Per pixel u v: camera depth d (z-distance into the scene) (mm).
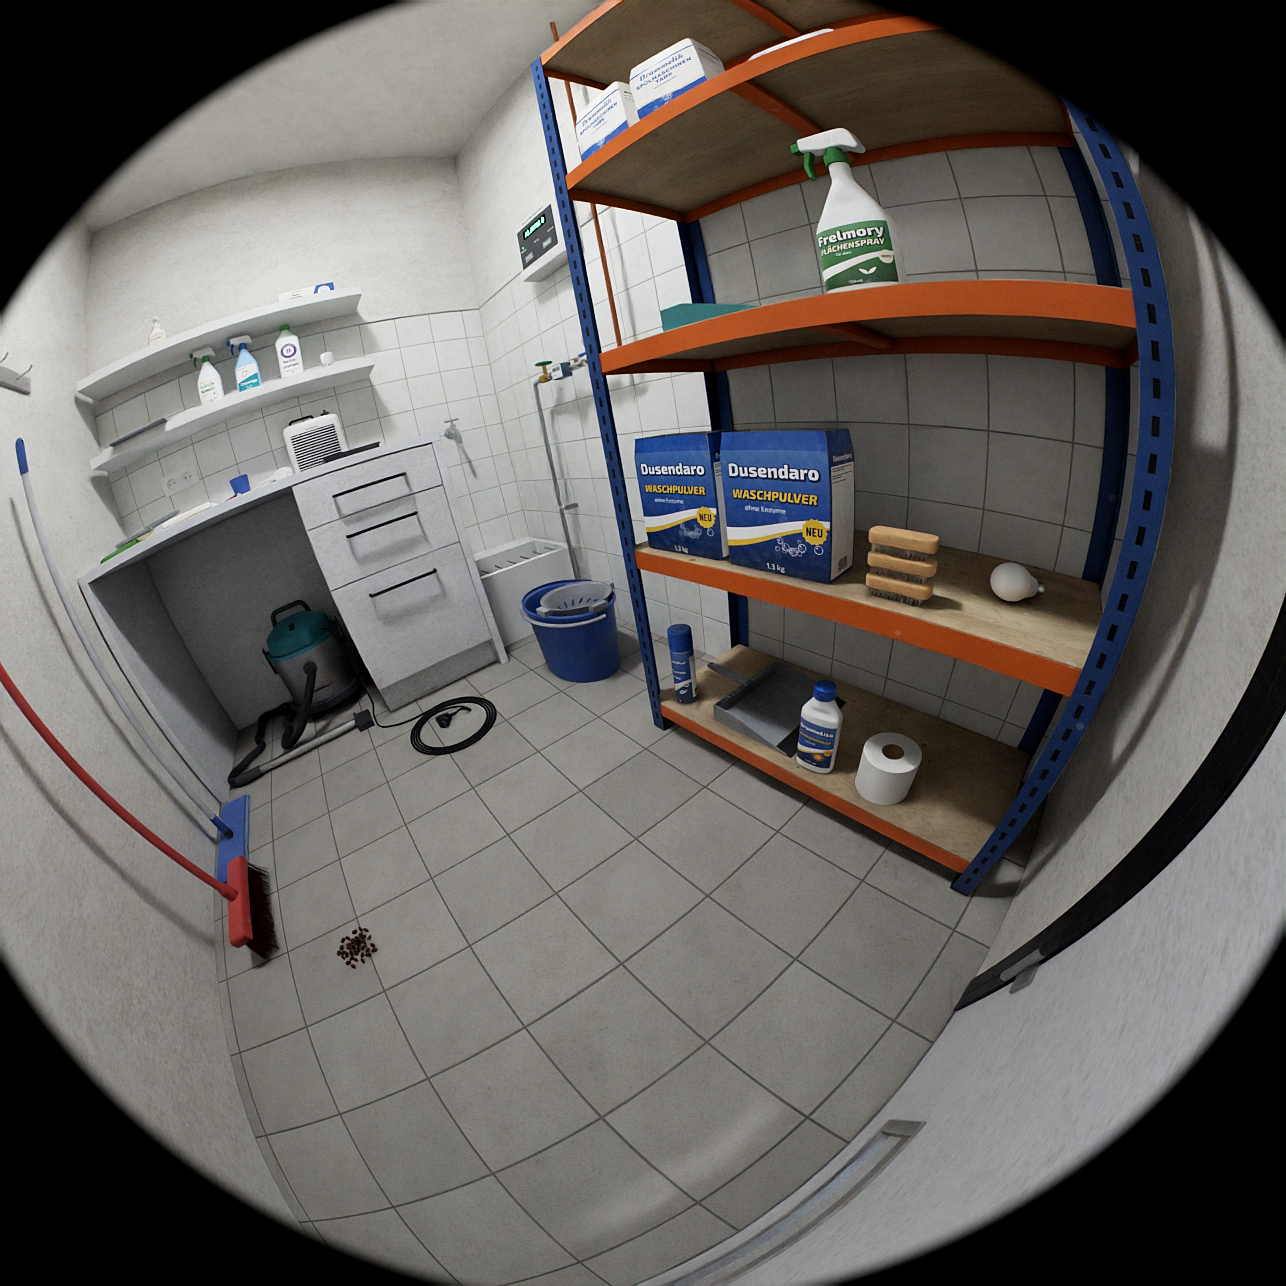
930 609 505
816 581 628
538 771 1072
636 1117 351
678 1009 513
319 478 1004
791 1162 246
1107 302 156
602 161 422
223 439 1086
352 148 719
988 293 243
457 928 680
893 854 689
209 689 1279
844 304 362
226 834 843
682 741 1101
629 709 1255
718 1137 306
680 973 572
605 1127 337
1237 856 68
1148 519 222
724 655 1255
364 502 1115
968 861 544
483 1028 495
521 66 513
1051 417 446
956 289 264
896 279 322
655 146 405
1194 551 240
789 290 668
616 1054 452
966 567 606
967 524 658
